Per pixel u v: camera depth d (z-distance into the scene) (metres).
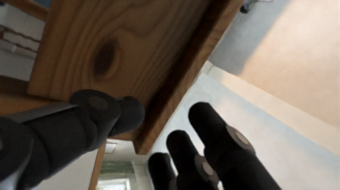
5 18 1.369
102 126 0.054
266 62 1.991
